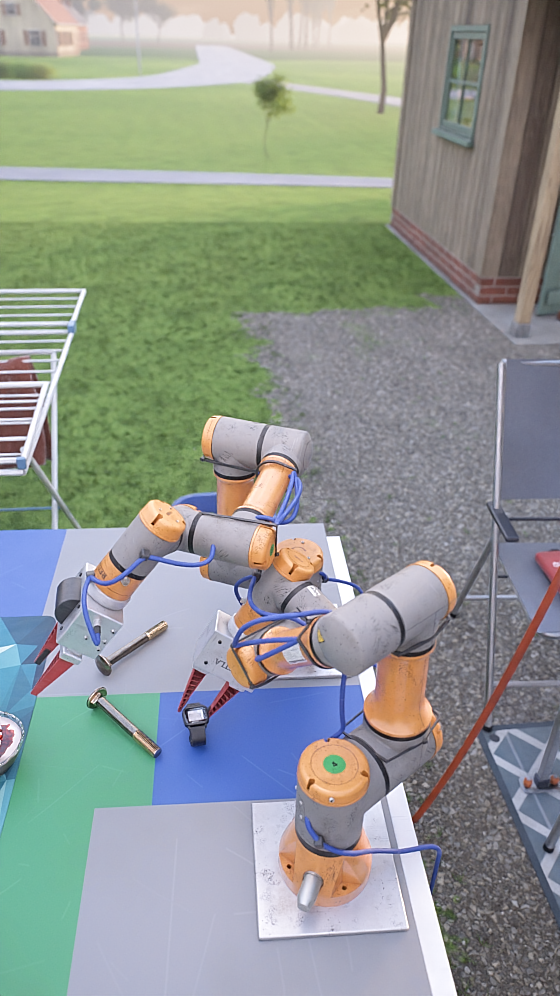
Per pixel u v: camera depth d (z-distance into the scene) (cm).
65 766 115.5
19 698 126.7
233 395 437.0
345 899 96.8
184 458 371.0
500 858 193.5
